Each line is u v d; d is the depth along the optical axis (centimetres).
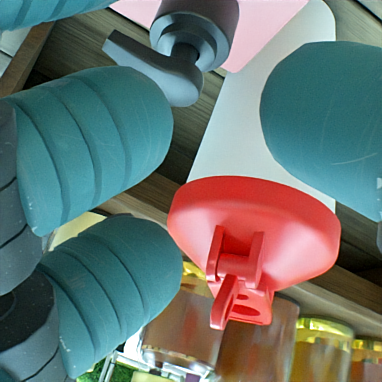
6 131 6.9
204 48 18.7
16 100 8.0
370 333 47.7
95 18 43.4
